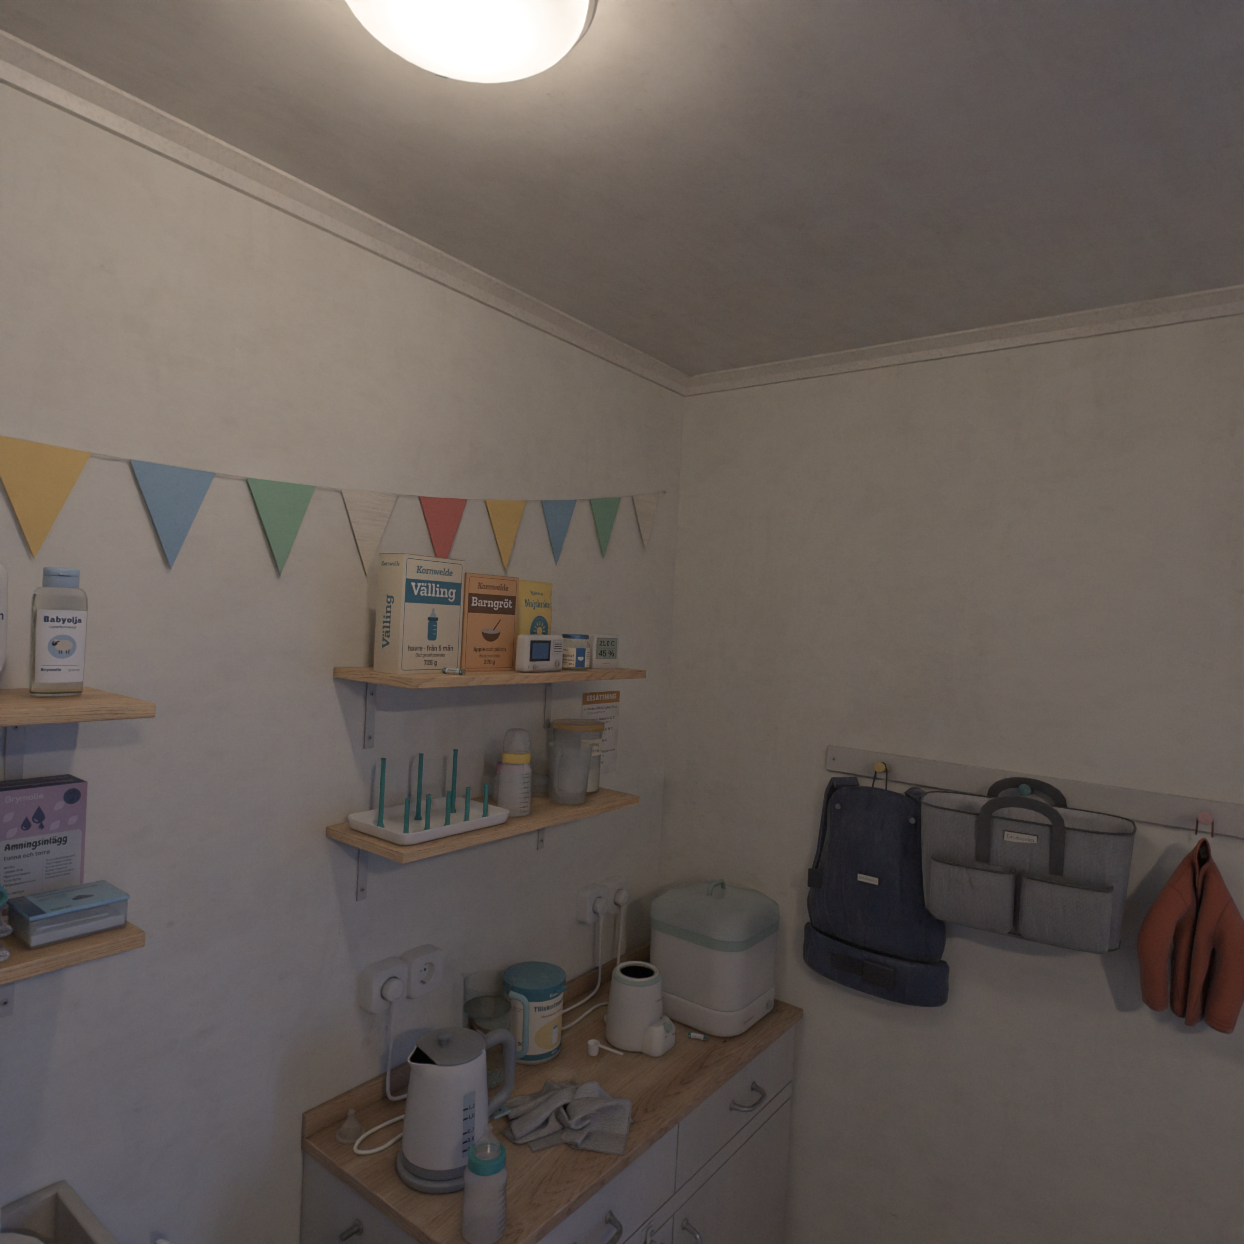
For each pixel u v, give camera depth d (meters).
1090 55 0.914
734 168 1.180
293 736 1.359
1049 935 1.518
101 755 1.128
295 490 1.331
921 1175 1.813
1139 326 1.585
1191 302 1.521
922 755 1.832
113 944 0.951
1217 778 1.505
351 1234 1.291
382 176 1.252
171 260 1.168
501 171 1.221
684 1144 1.580
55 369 1.062
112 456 1.114
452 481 1.604
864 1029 1.899
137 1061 1.186
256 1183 1.345
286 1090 1.381
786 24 0.892
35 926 0.940
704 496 2.198
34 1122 1.085
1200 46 0.891
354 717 1.451
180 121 1.129
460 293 1.593
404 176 1.249
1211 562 1.517
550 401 1.817
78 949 0.923
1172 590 1.553
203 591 1.228
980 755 1.757
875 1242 1.872
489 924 1.747
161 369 1.165
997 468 1.748
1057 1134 1.651
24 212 1.026
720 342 1.914
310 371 1.350
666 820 2.251
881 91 0.994
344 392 1.403
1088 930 1.484
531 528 1.789
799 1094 1.994
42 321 1.048
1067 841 1.516
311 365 1.351
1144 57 0.913
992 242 1.360
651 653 2.181
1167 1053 1.542
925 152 1.116
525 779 1.814
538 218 1.360
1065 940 1.505
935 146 1.101
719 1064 1.702
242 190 1.235
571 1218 1.307
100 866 1.134
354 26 0.930
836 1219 1.930
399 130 1.129
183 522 1.191
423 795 1.585
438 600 1.398
